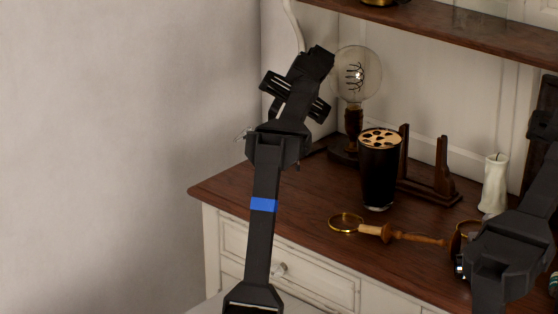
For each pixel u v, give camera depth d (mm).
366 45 2362
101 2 2221
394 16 2102
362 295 2055
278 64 2614
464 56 2197
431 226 2116
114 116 2343
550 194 1526
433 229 2106
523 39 1985
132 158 2422
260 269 1872
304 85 2054
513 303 1880
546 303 1879
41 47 2142
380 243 2061
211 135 2596
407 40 2282
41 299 2345
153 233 2547
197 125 2549
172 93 2454
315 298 2147
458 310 1876
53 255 2332
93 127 2308
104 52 2268
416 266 1988
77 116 2265
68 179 2299
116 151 2379
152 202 2513
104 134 2337
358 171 2324
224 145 2642
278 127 1947
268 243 1867
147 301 2604
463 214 2156
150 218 2524
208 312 2128
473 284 1465
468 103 2231
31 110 2171
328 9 2192
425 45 2254
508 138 2184
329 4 2184
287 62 2591
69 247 2360
